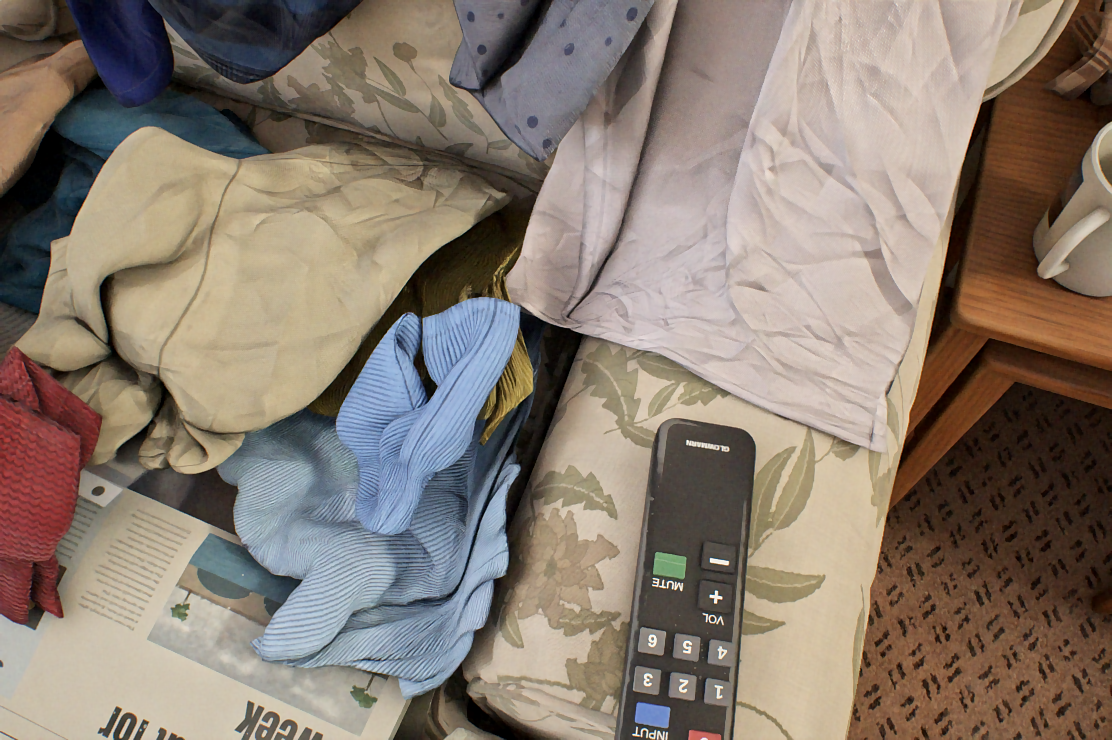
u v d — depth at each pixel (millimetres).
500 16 493
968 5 449
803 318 529
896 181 490
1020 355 699
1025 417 1157
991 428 1152
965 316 652
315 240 579
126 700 524
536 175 699
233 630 535
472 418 524
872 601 1064
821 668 488
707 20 491
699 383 535
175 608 539
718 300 534
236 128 691
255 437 592
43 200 710
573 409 564
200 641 533
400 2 567
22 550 503
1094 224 584
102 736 520
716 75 500
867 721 1009
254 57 594
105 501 536
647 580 460
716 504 477
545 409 661
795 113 472
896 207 499
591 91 473
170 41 691
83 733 521
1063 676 1025
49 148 719
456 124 666
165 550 549
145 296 568
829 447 527
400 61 613
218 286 577
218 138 668
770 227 513
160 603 539
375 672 532
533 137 488
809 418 525
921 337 597
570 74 474
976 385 739
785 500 508
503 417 558
